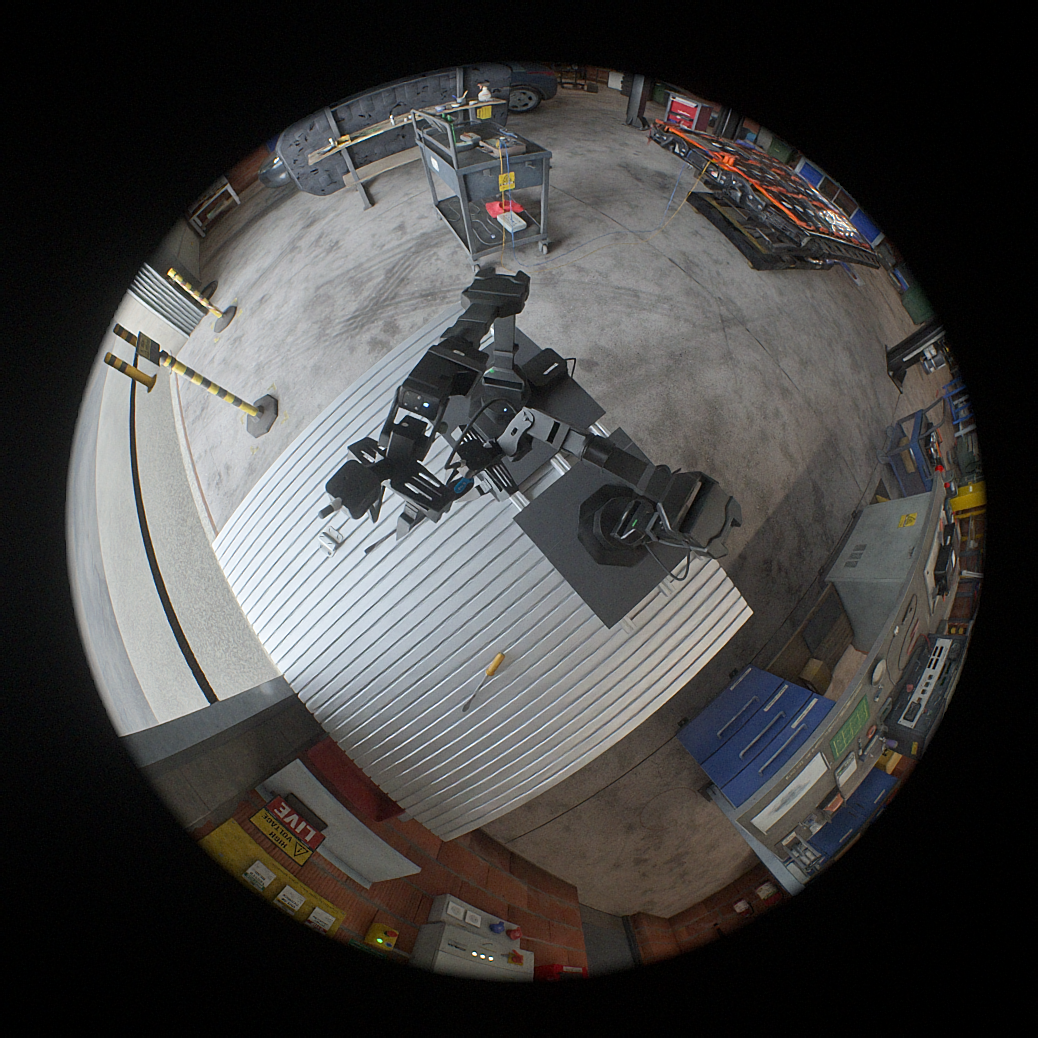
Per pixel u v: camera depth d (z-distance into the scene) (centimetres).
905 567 95.7
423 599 95.7
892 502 133.3
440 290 187.1
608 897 145.5
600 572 91.1
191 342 193.1
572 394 95.7
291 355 185.3
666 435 176.3
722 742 120.1
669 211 195.8
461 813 87.5
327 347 184.9
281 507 97.7
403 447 36.6
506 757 89.7
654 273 187.5
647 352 181.2
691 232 193.0
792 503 172.1
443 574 95.1
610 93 254.5
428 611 94.2
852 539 156.1
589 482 93.3
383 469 37.9
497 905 97.2
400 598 94.6
